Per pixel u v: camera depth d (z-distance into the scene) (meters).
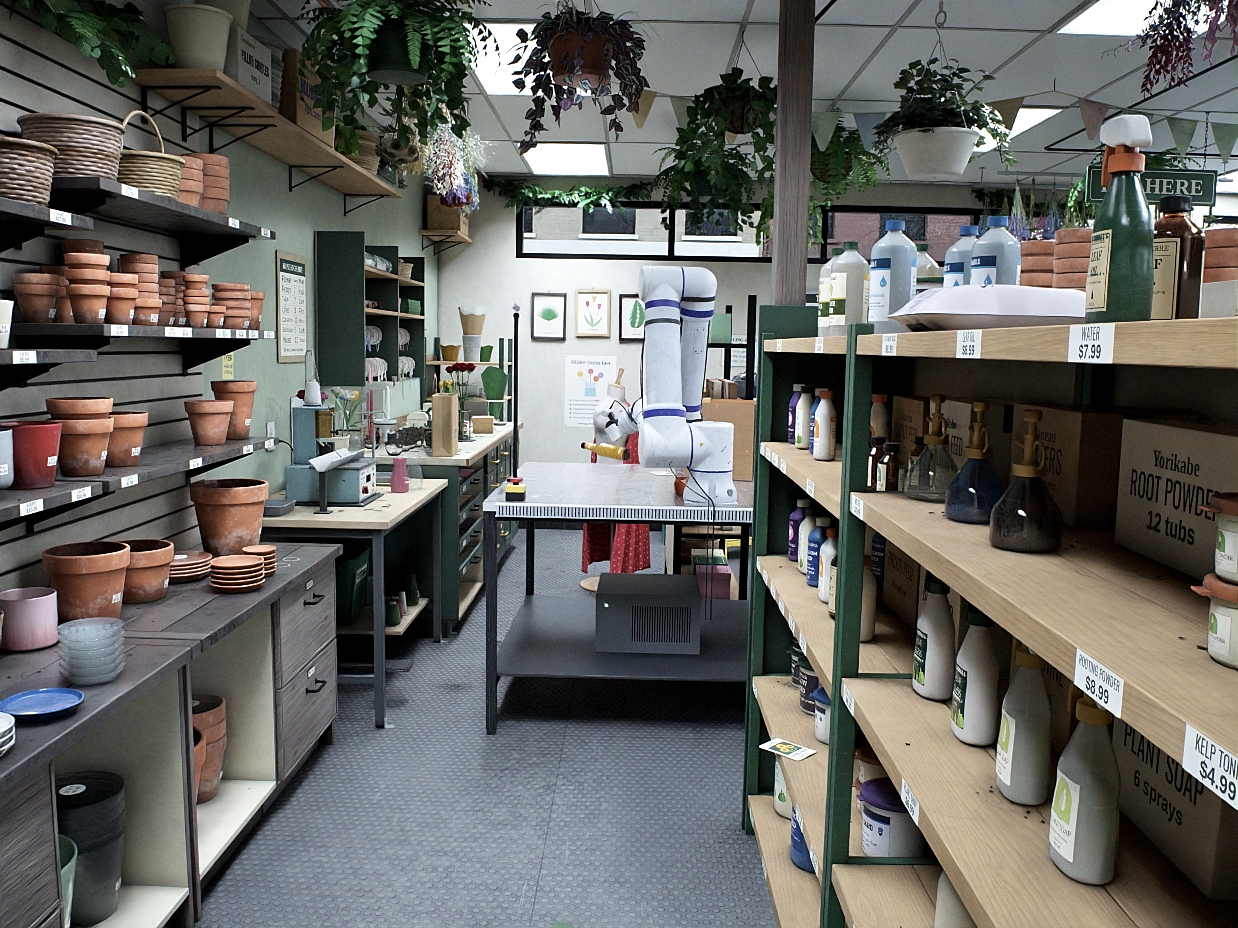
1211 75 4.519
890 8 3.785
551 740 3.747
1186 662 0.772
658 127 5.974
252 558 2.961
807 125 2.856
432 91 3.257
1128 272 1.039
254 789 3.005
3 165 2.056
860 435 1.682
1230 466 1.004
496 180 7.779
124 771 2.414
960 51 4.304
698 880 2.768
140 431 2.656
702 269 3.766
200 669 3.029
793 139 2.861
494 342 7.917
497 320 7.898
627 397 7.953
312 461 3.855
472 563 5.325
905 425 2.253
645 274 3.714
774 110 4.144
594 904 2.637
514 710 4.049
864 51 4.348
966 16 3.847
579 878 2.768
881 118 4.698
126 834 2.432
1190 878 1.055
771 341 2.710
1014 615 0.951
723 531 5.213
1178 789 1.087
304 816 3.093
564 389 7.952
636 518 3.639
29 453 2.197
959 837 1.156
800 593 2.488
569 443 7.999
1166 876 1.066
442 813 3.139
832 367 2.909
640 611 4.057
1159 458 1.152
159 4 3.181
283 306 4.398
